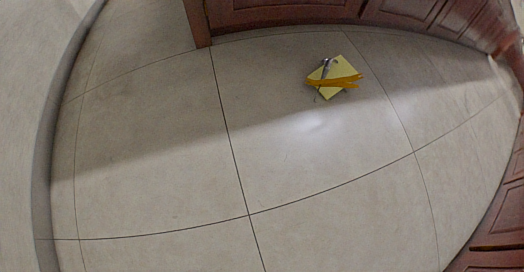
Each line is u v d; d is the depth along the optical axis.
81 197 0.433
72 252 0.361
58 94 0.541
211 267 0.394
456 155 0.499
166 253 0.400
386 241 0.408
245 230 0.429
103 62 0.634
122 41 0.678
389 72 0.622
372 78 0.603
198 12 0.484
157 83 0.577
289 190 0.465
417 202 0.443
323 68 0.547
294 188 0.466
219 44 0.640
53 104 0.507
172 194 0.455
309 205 0.451
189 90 0.565
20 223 0.231
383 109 0.556
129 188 0.455
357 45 0.667
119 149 0.494
